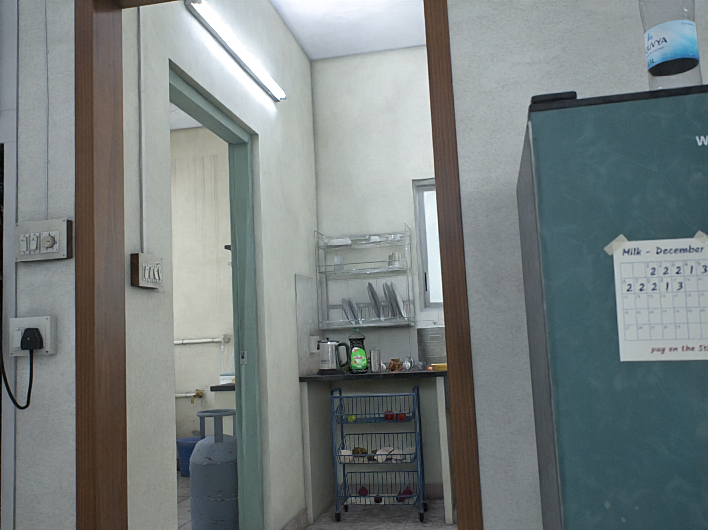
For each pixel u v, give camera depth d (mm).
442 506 4165
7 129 1937
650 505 911
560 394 948
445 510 3773
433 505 4201
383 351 4517
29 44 1960
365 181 4670
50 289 1864
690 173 944
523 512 1563
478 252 1644
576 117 983
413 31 4462
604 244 957
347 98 4758
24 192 1912
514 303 1615
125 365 1958
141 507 2160
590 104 980
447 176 1674
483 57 1692
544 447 1231
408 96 4672
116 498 1864
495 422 1596
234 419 3683
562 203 974
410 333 4494
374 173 4664
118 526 1864
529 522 1558
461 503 1587
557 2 1669
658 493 910
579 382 944
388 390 4492
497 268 1632
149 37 2445
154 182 2403
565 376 949
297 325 4020
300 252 4216
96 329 1828
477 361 1618
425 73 4665
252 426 3361
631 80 1615
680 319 927
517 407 1589
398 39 4570
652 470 915
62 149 1902
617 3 1640
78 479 1785
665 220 944
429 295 4580
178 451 5594
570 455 937
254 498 3322
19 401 1848
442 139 1686
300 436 3932
